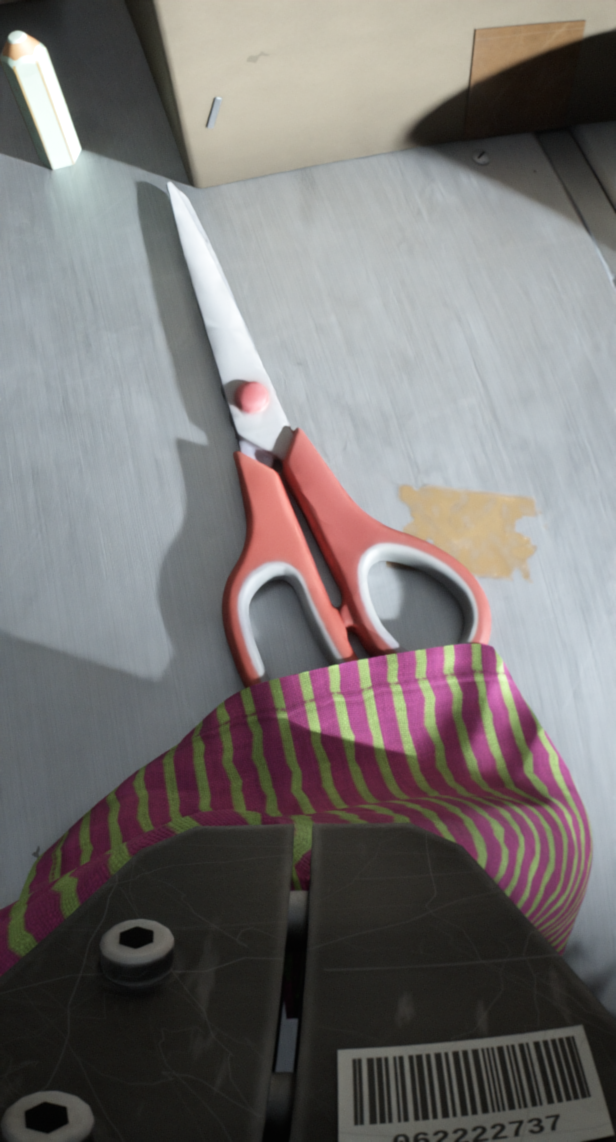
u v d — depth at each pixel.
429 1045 0.055
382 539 0.267
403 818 0.131
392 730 0.246
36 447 0.320
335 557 0.269
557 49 0.266
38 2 0.400
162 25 0.263
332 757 0.246
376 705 0.250
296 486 0.281
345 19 0.261
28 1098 0.054
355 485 0.286
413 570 0.271
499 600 0.260
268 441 0.290
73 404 0.322
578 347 0.277
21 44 0.301
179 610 0.288
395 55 0.275
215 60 0.278
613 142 0.297
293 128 0.309
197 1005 0.065
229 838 0.089
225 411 0.306
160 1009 0.065
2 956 0.114
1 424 0.327
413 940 0.068
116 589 0.296
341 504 0.274
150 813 0.244
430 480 0.279
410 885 0.075
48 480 0.315
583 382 0.273
